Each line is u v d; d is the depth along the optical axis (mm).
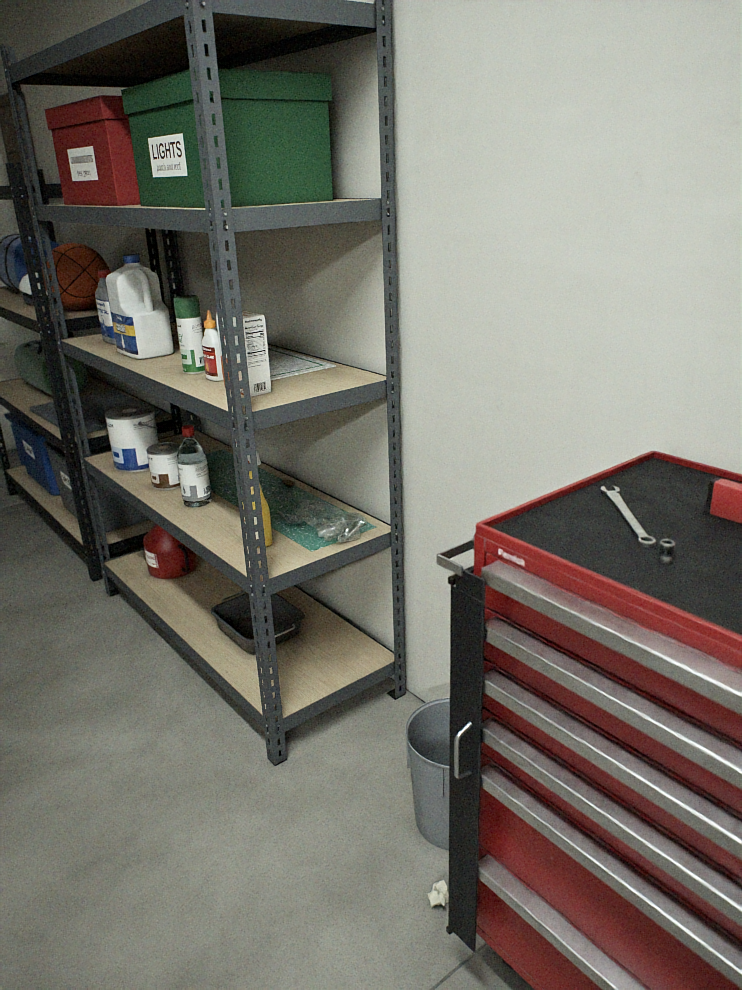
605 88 1294
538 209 1468
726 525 1106
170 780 1995
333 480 2320
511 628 1104
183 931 1593
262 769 2020
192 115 1588
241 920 1612
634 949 1096
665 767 964
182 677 2406
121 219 1860
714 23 1131
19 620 2755
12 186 2439
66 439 2774
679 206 1249
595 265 1403
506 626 1109
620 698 951
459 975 1484
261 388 1804
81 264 2711
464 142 1566
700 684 842
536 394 1597
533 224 1487
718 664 855
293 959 1527
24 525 3522
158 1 1446
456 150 1588
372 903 1638
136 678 2409
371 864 1731
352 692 2142
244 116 1603
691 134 1202
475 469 1808
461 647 1159
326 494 2320
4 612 2810
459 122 1562
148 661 2492
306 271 2134
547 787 1151
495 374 1674
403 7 1596
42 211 2311
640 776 955
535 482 1667
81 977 1507
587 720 1050
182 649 2549
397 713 2209
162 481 2379
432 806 1715
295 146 1691
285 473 2487
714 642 853
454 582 1133
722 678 832
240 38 1832
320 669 2199
